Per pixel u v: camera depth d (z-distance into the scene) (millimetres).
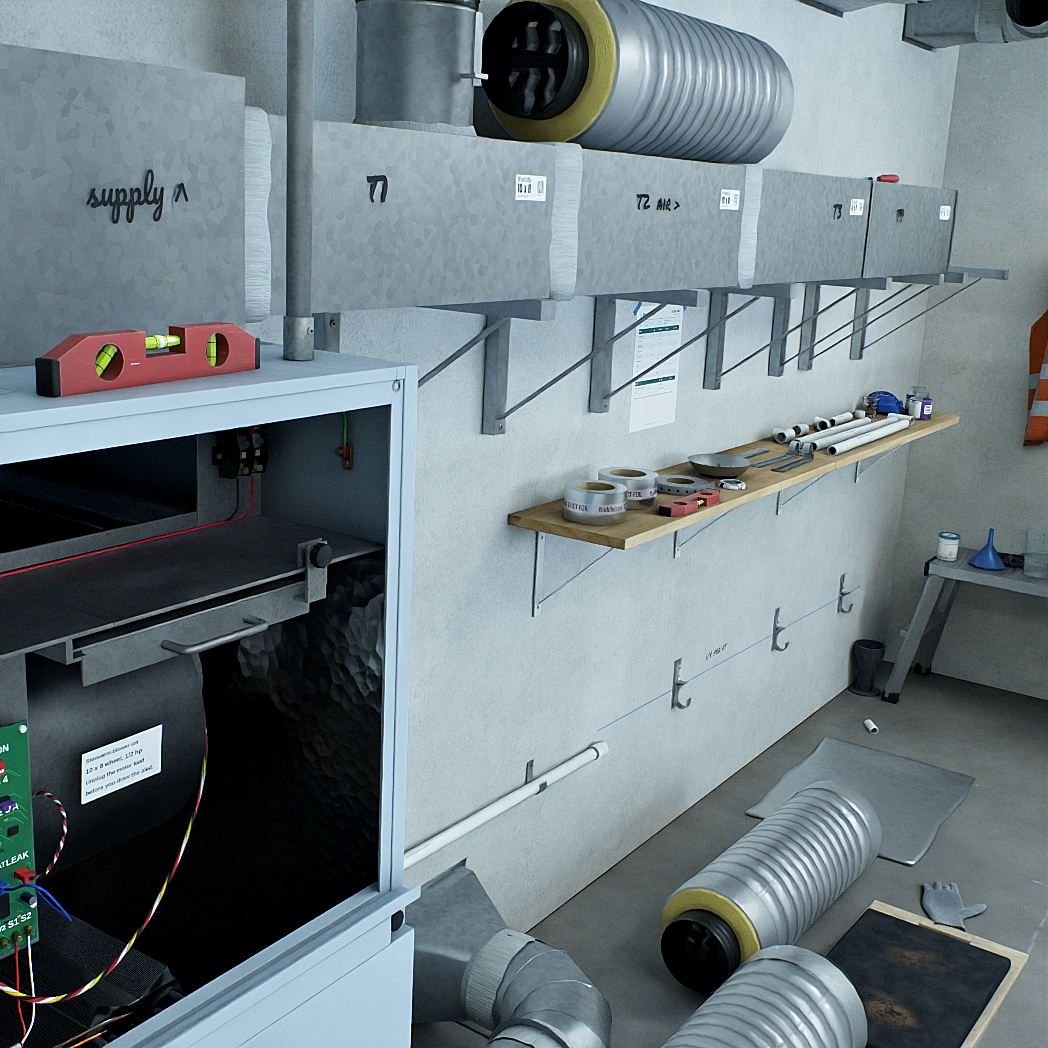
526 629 2682
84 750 1175
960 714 4322
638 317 2832
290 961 1208
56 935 1284
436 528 2360
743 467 2942
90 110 1109
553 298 1800
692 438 3161
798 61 3273
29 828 1026
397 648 1271
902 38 3834
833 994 2340
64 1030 1170
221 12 1747
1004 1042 2612
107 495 1317
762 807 3556
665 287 2067
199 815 1492
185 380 1049
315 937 1248
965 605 4594
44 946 1275
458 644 2486
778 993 2285
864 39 3601
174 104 1181
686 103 2034
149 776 1246
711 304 3104
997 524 4480
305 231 1171
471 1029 2571
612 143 1980
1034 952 2939
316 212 1392
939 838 3454
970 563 4254
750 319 3313
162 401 973
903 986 2704
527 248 1730
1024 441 4368
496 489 2498
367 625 1287
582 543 2809
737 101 2171
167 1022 1103
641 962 2822
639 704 3183
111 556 1170
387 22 1593
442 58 1607
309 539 1259
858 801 3136
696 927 2754
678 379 3043
